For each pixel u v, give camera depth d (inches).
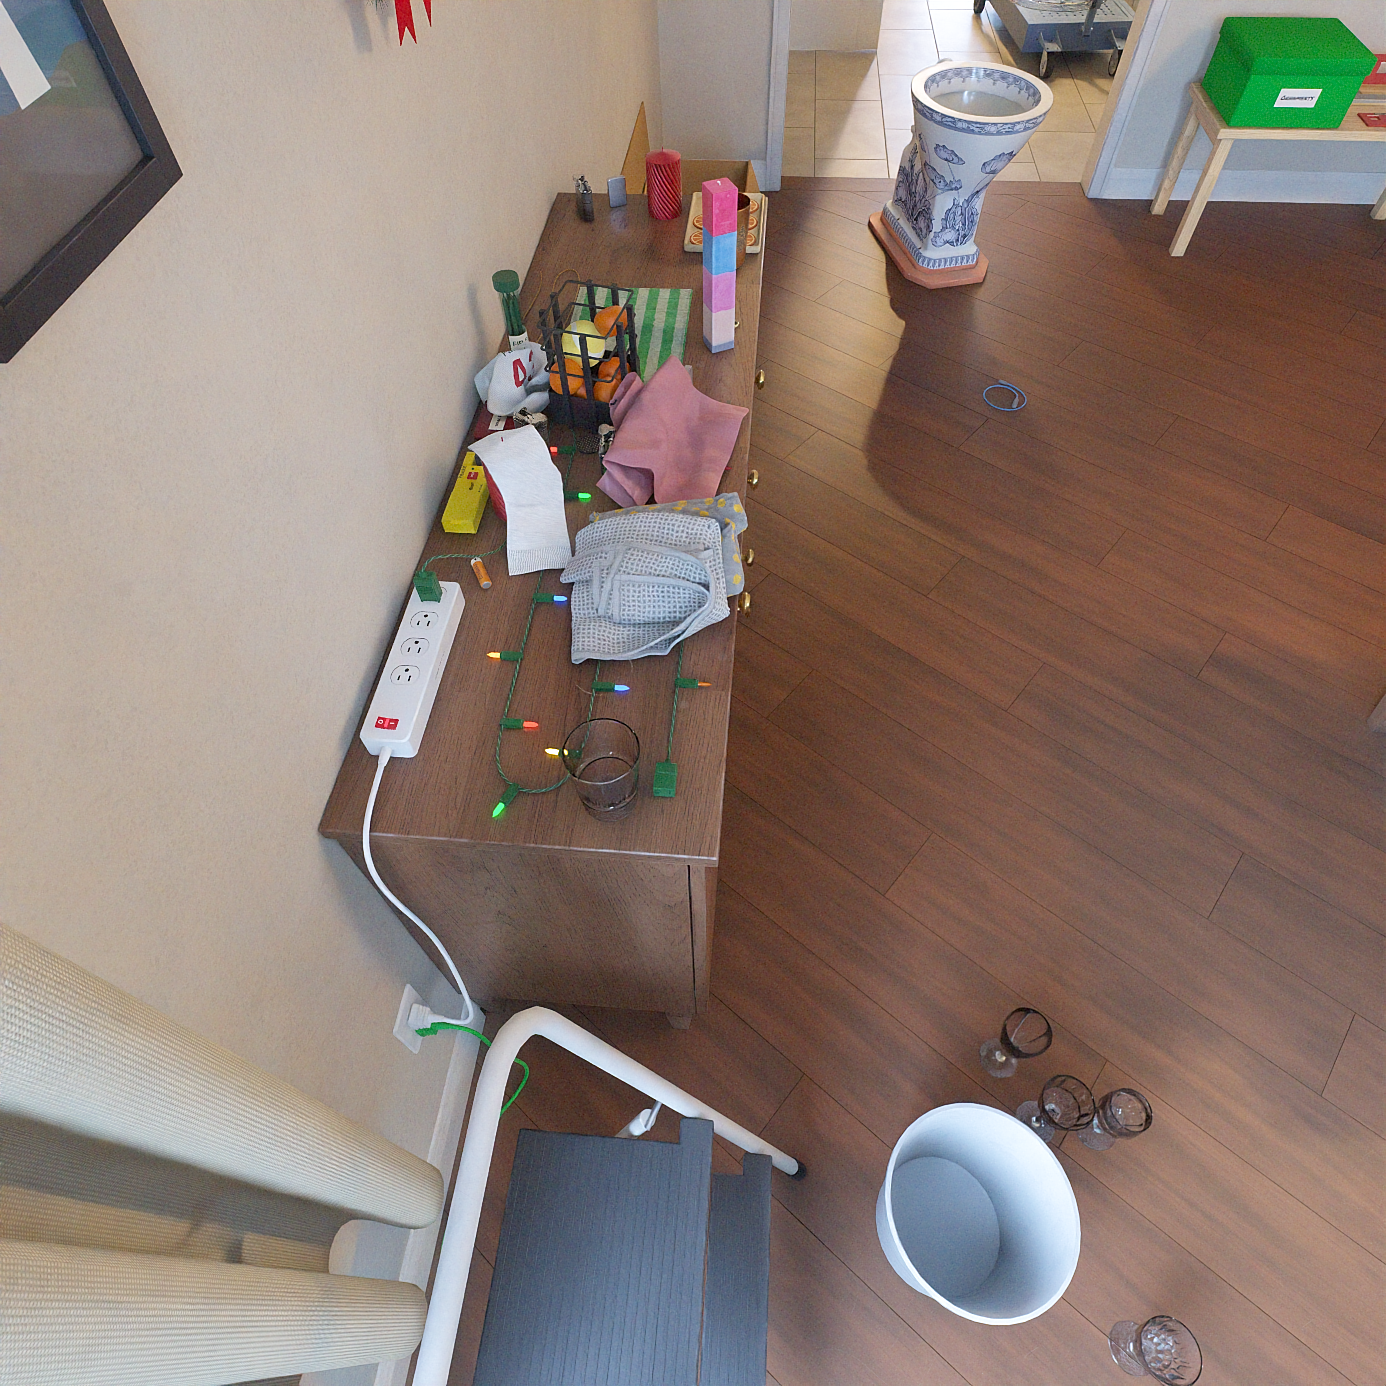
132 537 25.32
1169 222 128.99
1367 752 74.82
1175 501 93.68
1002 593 86.36
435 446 48.30
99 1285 16.72
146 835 26.68
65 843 23.49
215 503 29.08
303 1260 34.64
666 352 57.43
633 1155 41.25
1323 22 110.14
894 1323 52.13
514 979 54.03
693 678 41.65
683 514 45.16
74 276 21.57
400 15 35.82
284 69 31.57
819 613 85.27
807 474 97.39
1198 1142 57.50
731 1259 46.43
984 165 105.87
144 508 25.74
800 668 81.33
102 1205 23.16
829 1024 62.38
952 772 74.43
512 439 45.45
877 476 96.97
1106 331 112.71
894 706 78.58
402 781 38.59
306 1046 37.63
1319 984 63.38
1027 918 66.72
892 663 81.47
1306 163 127.96
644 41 110.59
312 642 36.06
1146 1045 61.13
